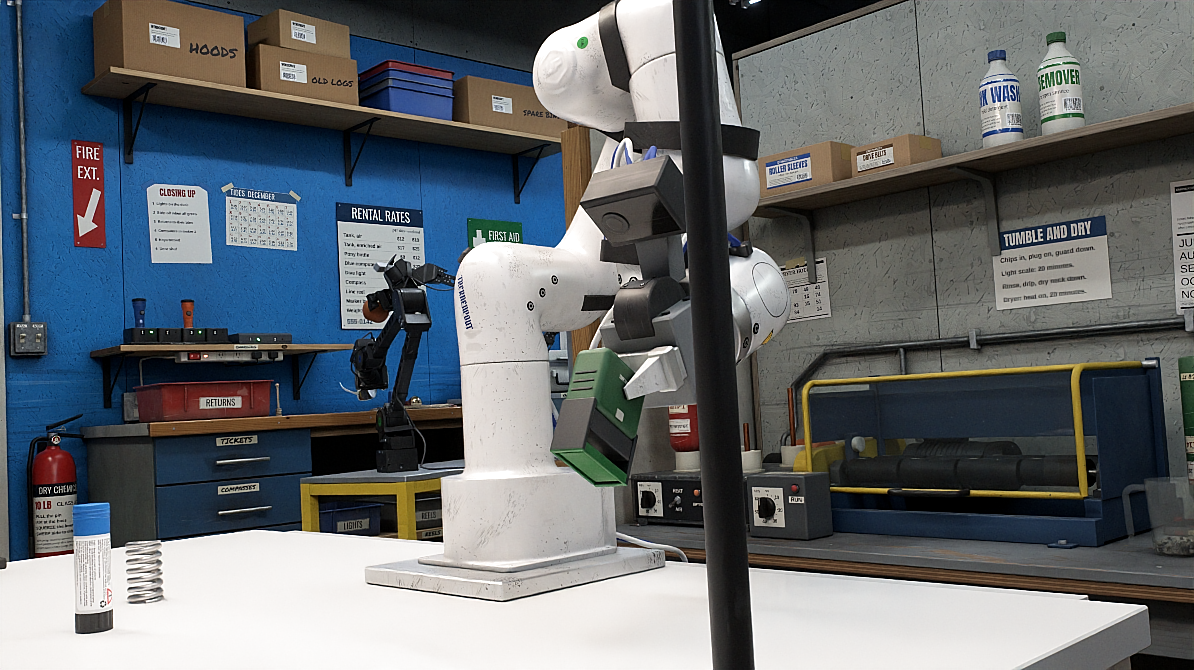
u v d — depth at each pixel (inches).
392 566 38.22
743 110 116.55
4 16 140.70
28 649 30.14
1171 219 85.09
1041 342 92.69
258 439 134.42
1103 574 63.62
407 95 168.60
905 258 102.23
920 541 79.19
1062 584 65.46
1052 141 84.53
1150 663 86.27
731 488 18.37
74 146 145.04
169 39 144.00
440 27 186.94
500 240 191.74
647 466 104.97
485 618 30.89
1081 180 90.21
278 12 155.70
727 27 240.67
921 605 29.32
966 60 97.72
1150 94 86.23
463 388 38.24
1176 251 84.76
